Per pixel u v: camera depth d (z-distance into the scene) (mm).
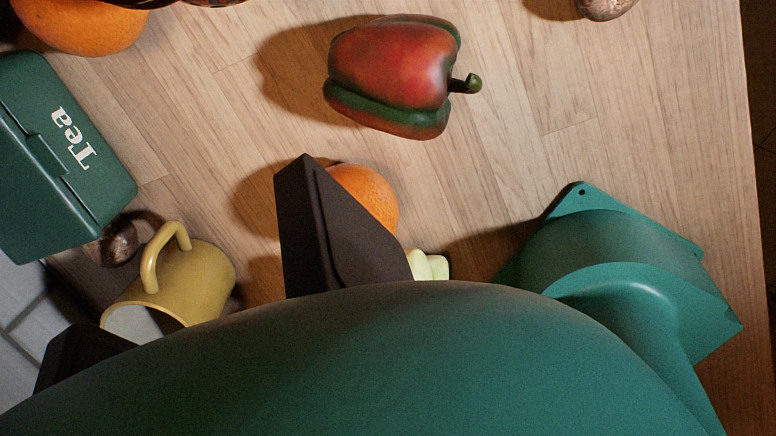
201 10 362
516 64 362
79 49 318
